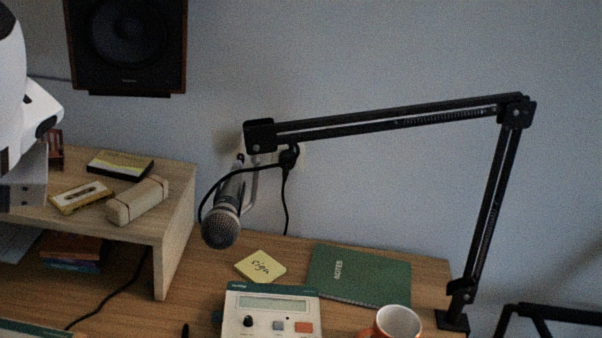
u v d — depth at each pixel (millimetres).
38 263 1034
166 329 938
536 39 950
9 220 909
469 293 973
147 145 1142
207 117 1094
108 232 900
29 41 1043
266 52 1011
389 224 1189
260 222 1220
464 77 999
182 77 796
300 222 1209
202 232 677
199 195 1197
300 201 1179
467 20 945
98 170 1025
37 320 918
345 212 1183
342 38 983
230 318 916
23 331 820
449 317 1012
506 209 1141
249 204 837
